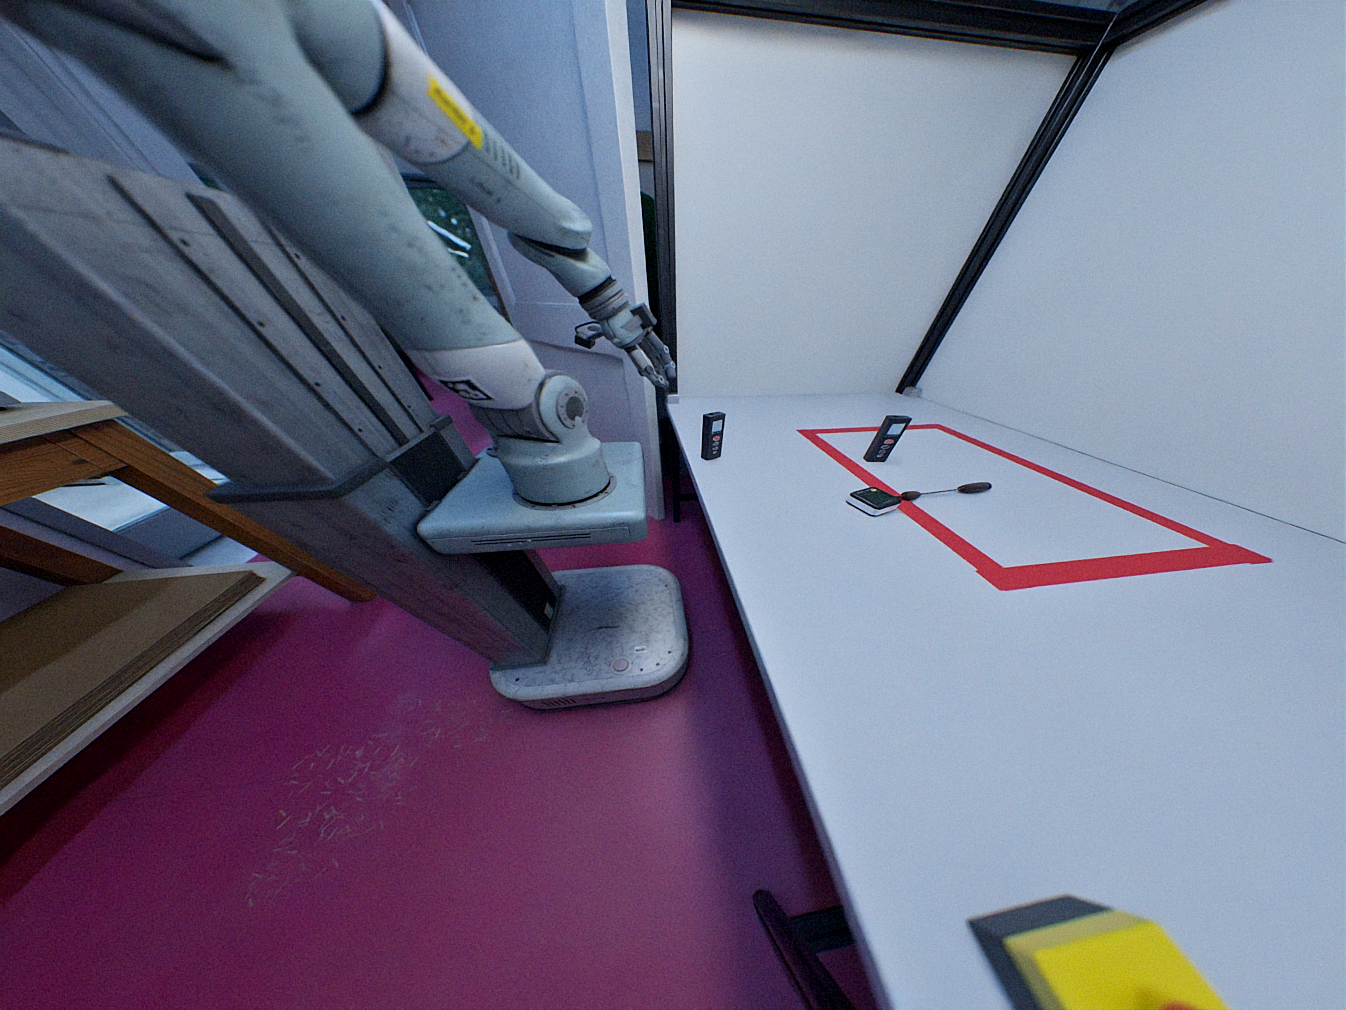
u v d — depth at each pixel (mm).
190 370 221
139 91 126
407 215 188
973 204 786
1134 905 180
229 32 122
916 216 789
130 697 661
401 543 373
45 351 204
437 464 448
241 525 804
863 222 784
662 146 630
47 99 933
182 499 720
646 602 894
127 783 711
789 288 874
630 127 623
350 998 496
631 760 755
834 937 442
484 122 225
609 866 614
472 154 223
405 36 174
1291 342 476
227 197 246
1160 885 186
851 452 710
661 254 753
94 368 214
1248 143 491
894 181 734
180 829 651
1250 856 196
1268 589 381
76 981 506
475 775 729
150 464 668
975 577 393
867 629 329
